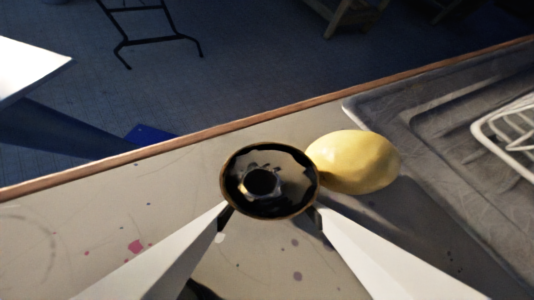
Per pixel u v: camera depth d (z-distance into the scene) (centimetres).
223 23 166.5
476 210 14.7
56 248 10.2
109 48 133.2
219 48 149.5
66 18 141.9
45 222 10.7
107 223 11.1
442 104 21.3
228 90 129.6
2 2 140.7
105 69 123.7
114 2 159.4
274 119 16.5
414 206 14.4
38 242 10.2
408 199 14.6
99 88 115.9
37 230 10.5
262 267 11.1
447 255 12.9
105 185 12.1
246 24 170.6
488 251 13.4
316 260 11.7
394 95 20.0
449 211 14.4
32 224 10.6
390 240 12.9
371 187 9.4
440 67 24.5
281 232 12.2
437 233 13.6
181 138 14.4
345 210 13.5
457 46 205.8
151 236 11.1
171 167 13.2
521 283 12.6
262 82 137.9
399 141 17.0
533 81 26.5
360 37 187.0
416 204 14.5
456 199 14.9
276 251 11.6
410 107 19.4
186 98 121.4
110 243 10.7
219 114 118.9
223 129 15.3
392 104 19.2
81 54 127.0
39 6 144.2
